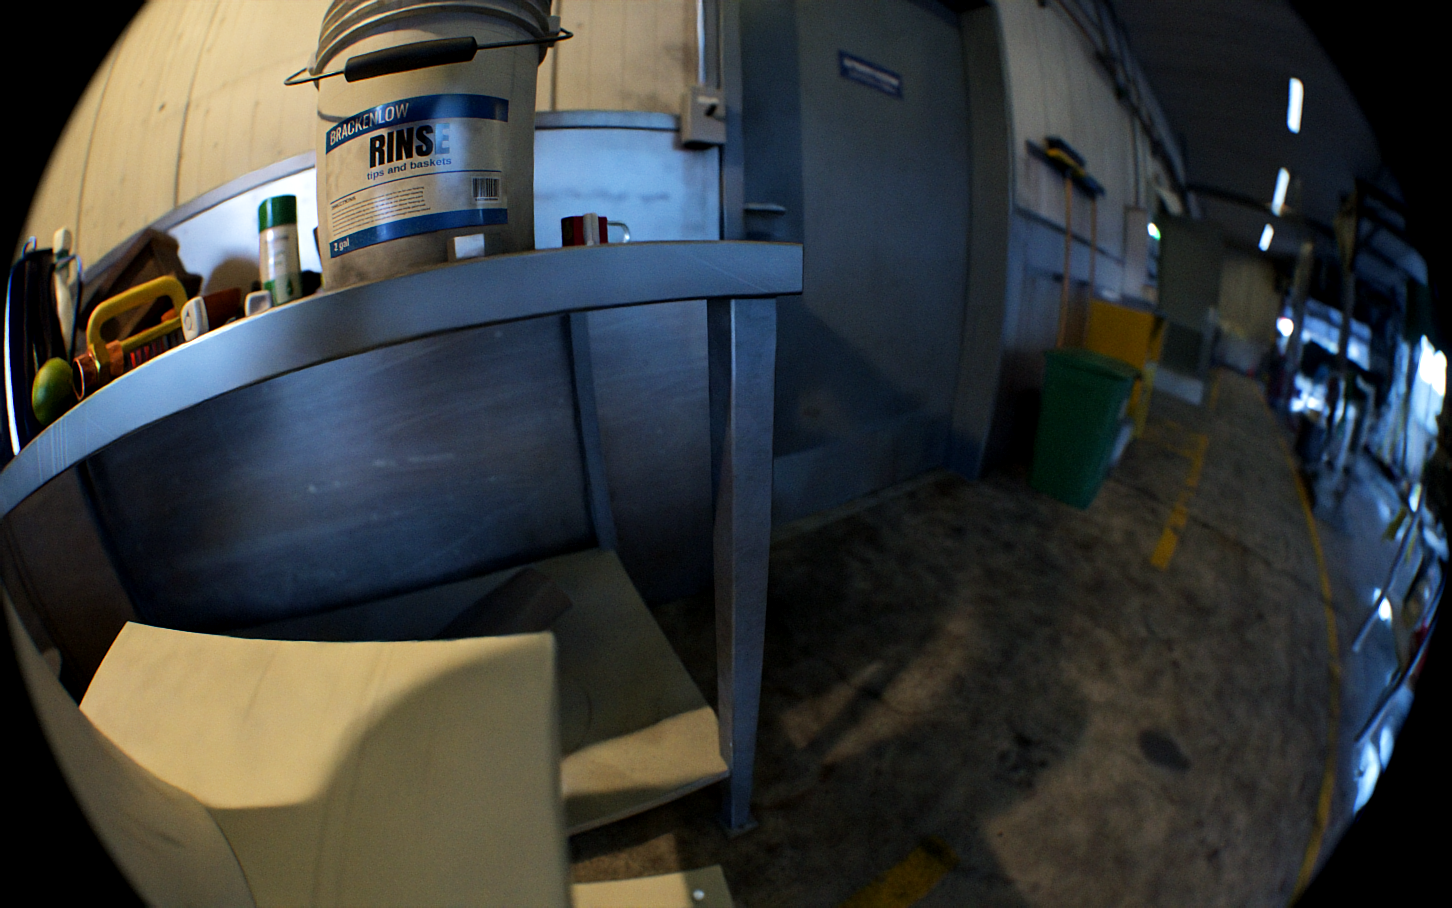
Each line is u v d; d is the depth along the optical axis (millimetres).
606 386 916
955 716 819
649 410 983
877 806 653
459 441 803
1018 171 1307
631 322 890
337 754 94
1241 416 2904
